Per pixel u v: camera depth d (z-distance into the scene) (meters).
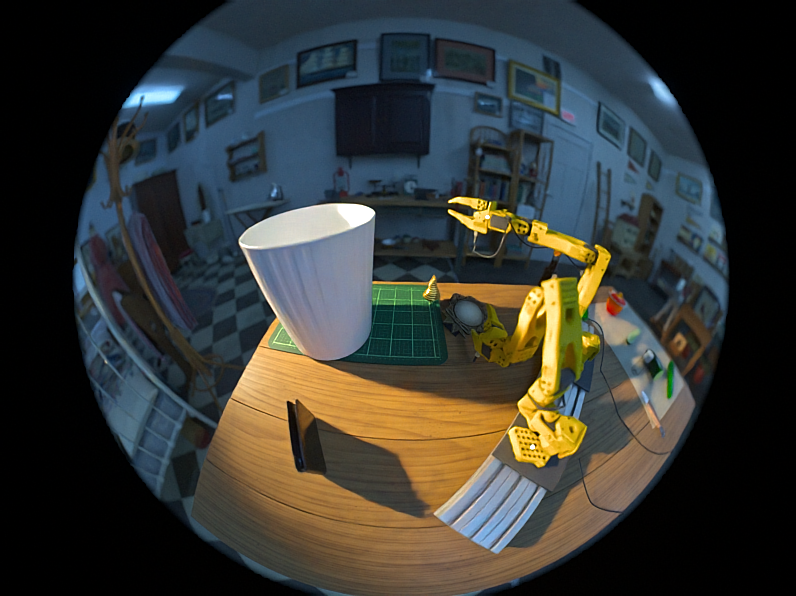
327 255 0.247
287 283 0.245
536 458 0.154
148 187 1.083
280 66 1.100
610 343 0.362
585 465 0.132
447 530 0.110
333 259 0.255
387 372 0.372
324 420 0.273
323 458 0.209
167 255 1.839
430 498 0.163
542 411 0.183
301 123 1.671
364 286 0.345
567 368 0.174
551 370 0.165
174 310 0.524
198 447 0.388
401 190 2.172
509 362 0.275
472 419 0.279
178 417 0.329
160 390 0.315
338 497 0.157
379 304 0.552
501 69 1.189
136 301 0.397
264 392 0.296
